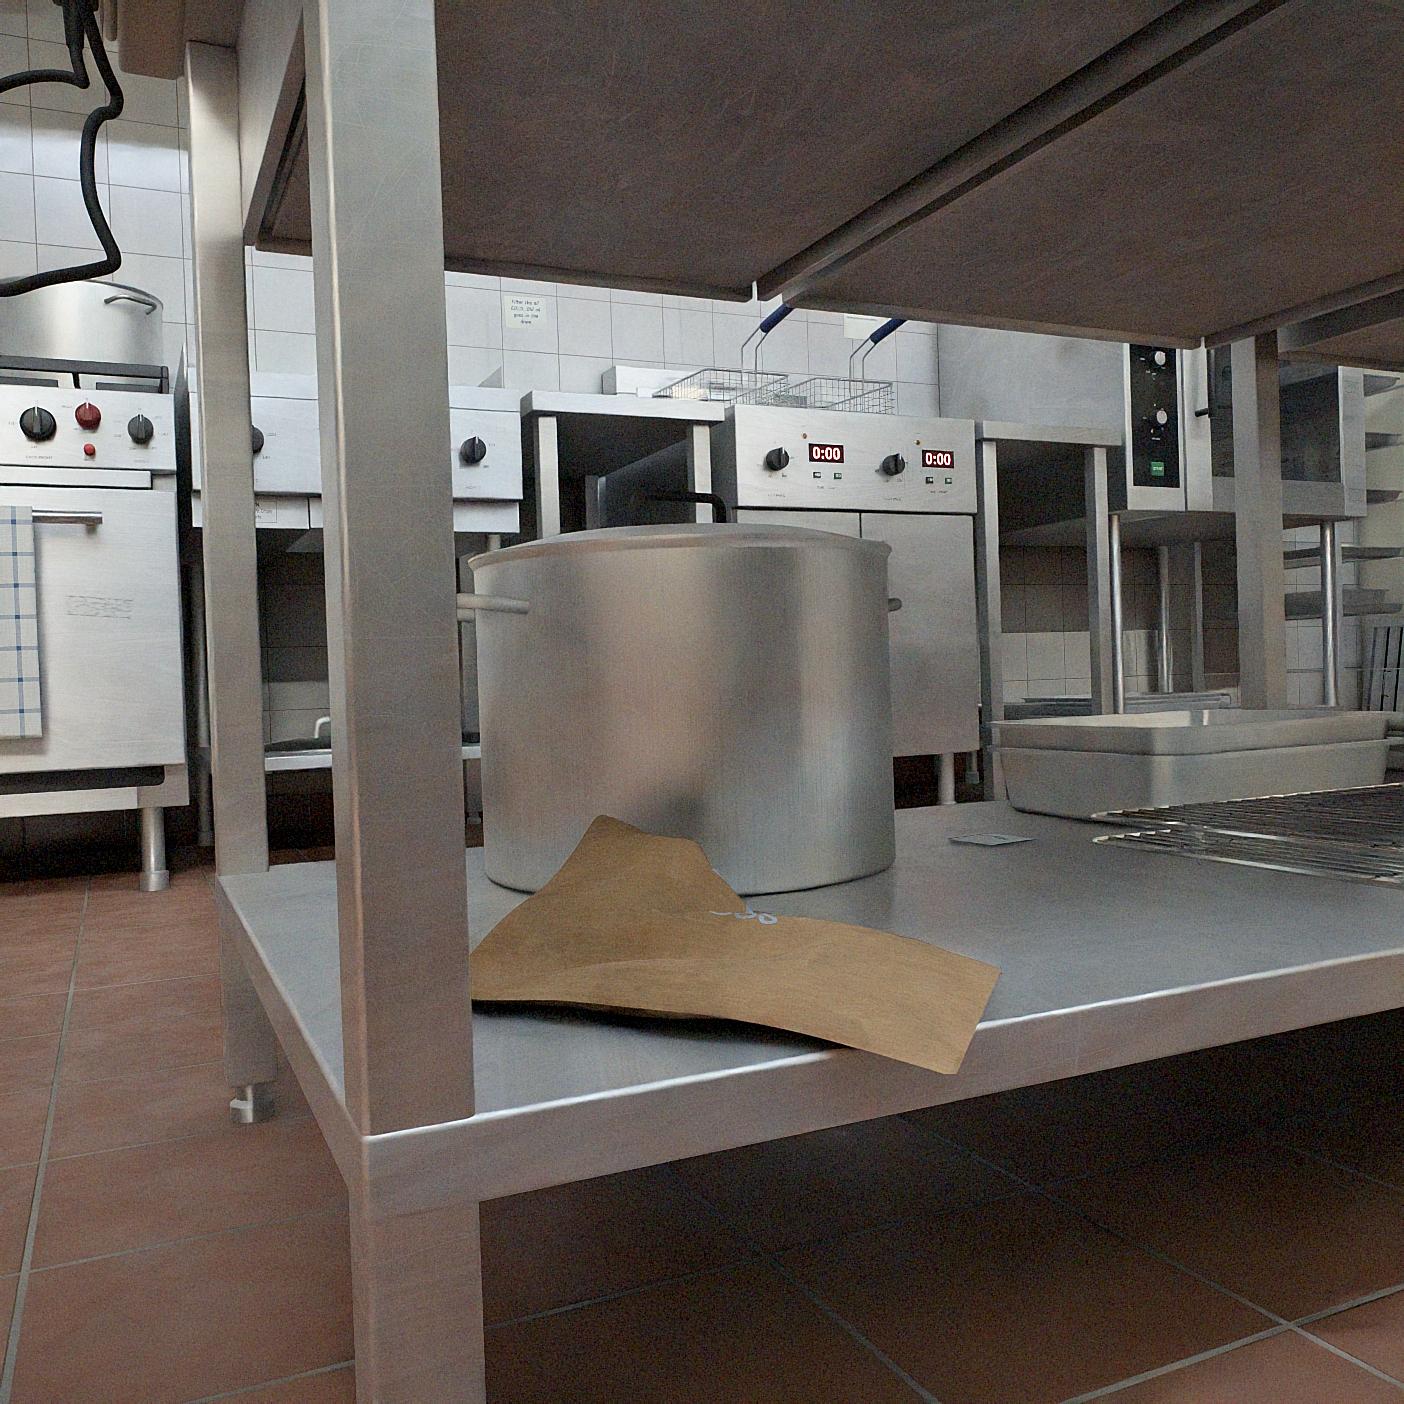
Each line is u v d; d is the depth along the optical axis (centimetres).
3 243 274.6
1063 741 117.4
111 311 244.4
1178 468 316.6
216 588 99.6
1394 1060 106.6
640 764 81.6
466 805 311.6
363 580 40.8
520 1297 70.7
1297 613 378.9
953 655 287.9
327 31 40.4
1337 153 95.3
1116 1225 77.1
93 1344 67.1
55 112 278.9
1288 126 90.1
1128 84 82.4
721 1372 62.3
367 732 40.9
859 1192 83.3
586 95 81.7
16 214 275.6
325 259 41.1
